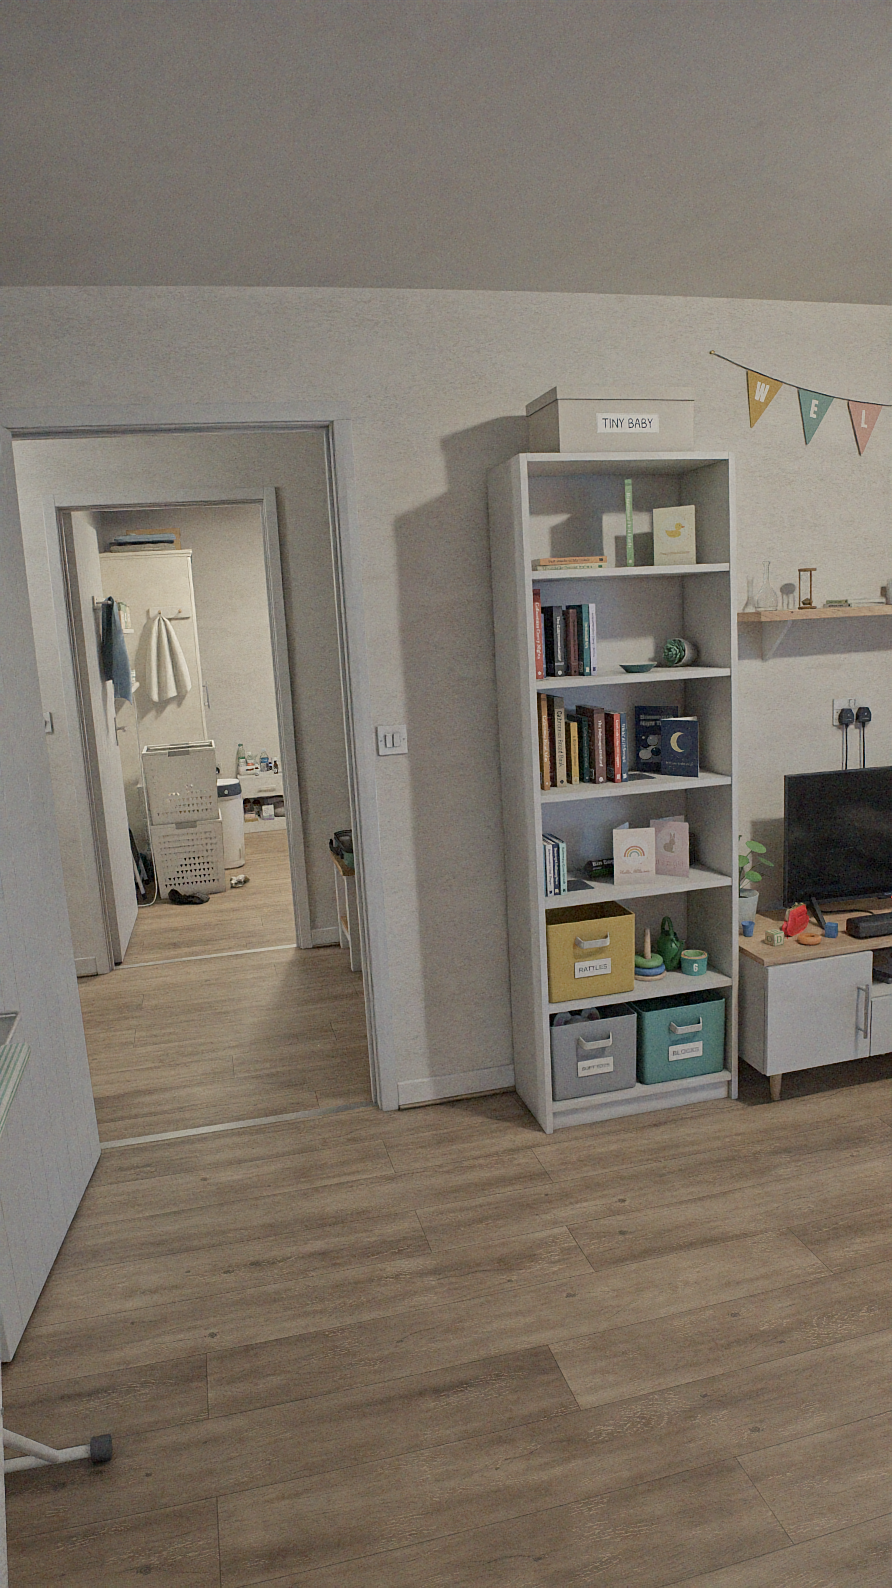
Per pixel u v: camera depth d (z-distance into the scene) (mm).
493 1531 1627
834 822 3138
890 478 3204
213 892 5815
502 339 2835
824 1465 1712
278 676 4504
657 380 2964
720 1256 2314
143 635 6281
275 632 4461
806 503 3146
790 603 3188
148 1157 2904
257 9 1421
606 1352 2030
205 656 7502
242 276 2568
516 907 2999
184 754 5633
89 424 2601
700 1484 1693
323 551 4468
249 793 7418
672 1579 1519
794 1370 1942
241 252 2398
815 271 2752
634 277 2749
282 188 2050
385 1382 1981
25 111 1658
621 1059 2961
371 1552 1599
